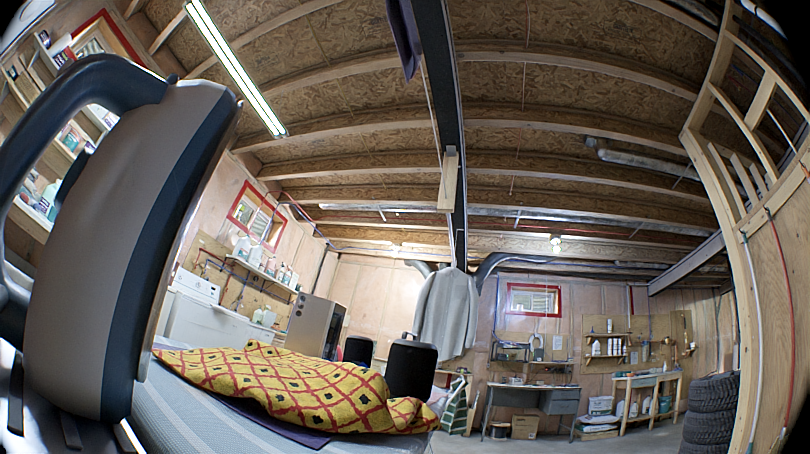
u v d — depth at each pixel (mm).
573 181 1989
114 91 69
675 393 1816
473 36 1163
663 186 1347
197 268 2010
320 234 3715
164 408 91
